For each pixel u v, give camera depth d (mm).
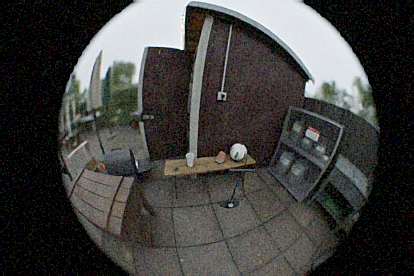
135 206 444
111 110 2507
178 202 1009
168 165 974
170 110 1425
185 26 691
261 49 853
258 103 1197
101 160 1020
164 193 1074
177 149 1787
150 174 1304
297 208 938
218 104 1052
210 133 1176
